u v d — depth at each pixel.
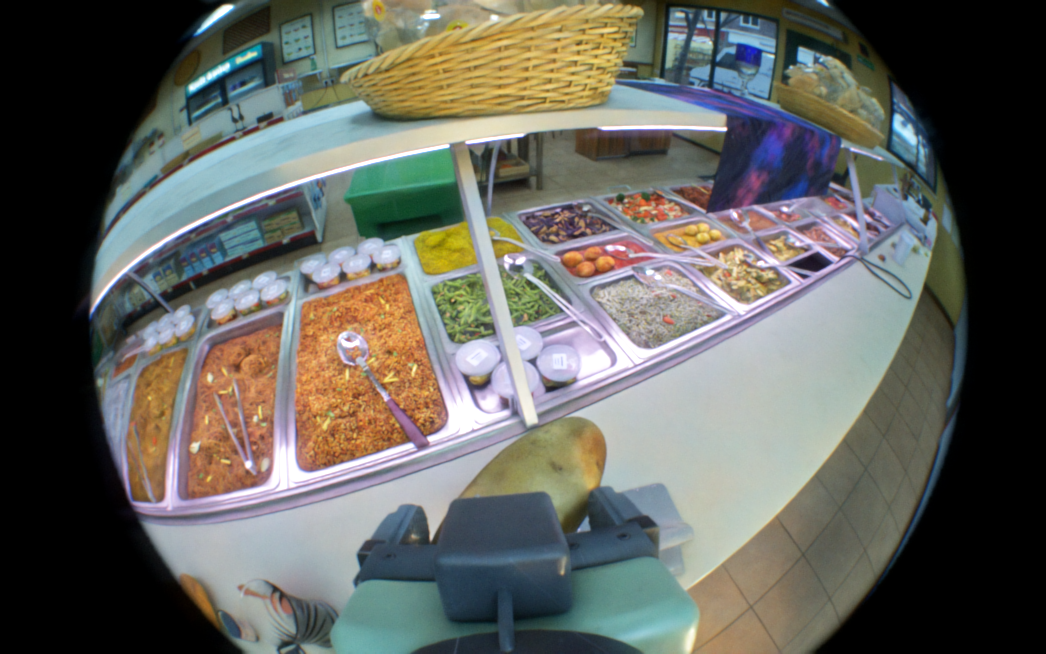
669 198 1.280
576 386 0.629
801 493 1.060
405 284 0.852
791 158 0.574
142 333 0.732
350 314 0.760
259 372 0.673
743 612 0.767
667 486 0.408
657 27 4.542
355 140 0.294
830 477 1.080
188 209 0.233
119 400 0.501
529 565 0.066
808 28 2.232
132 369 0.597
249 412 0.597
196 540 0.285
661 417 0.486
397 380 0.634
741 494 0.387
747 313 0.655
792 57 2.787
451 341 0.712
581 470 0.176
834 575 0.739
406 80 0.288
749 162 0.528
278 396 0.596
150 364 0.623
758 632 0.683
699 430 0.466
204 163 0.398
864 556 0.728
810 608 0.671
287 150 0.309
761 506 0.370
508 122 0.341
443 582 0.064
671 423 0.478
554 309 0.795
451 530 0.077
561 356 0.644
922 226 1.170
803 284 0.733
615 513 0.130
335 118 0.434
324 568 0.318
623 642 0.054
